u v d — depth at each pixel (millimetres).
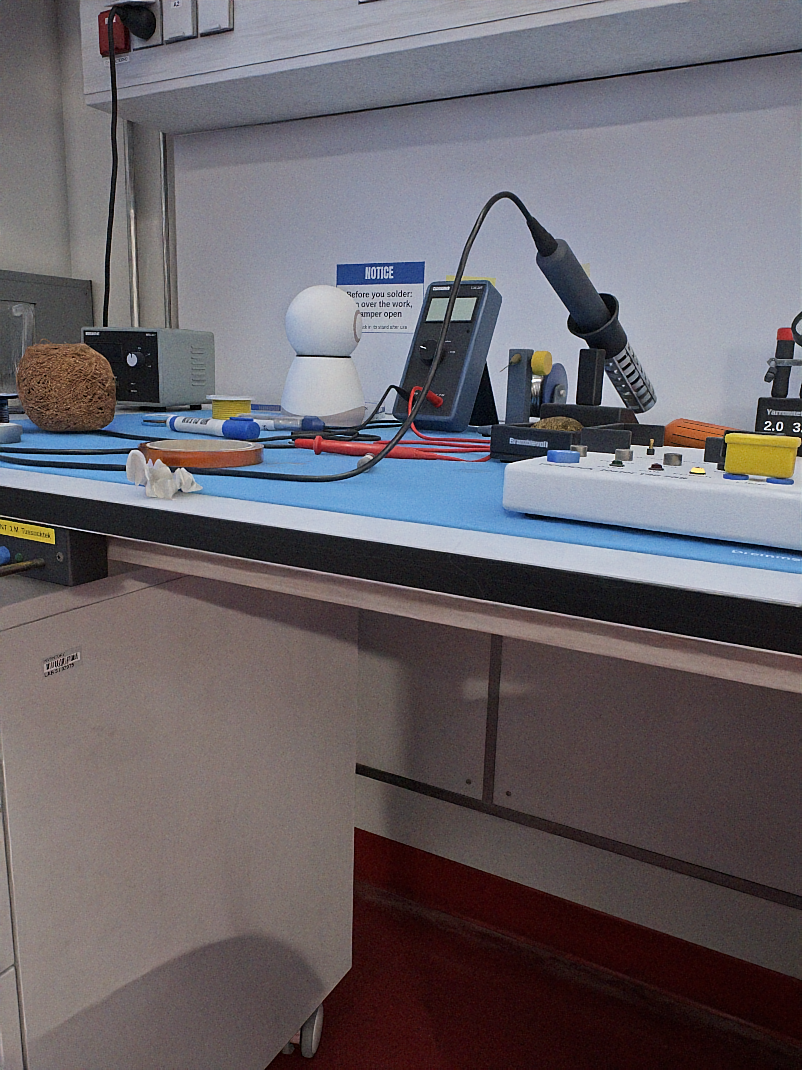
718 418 1015
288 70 1021
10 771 641
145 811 781
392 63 985
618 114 1010
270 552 398
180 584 783
